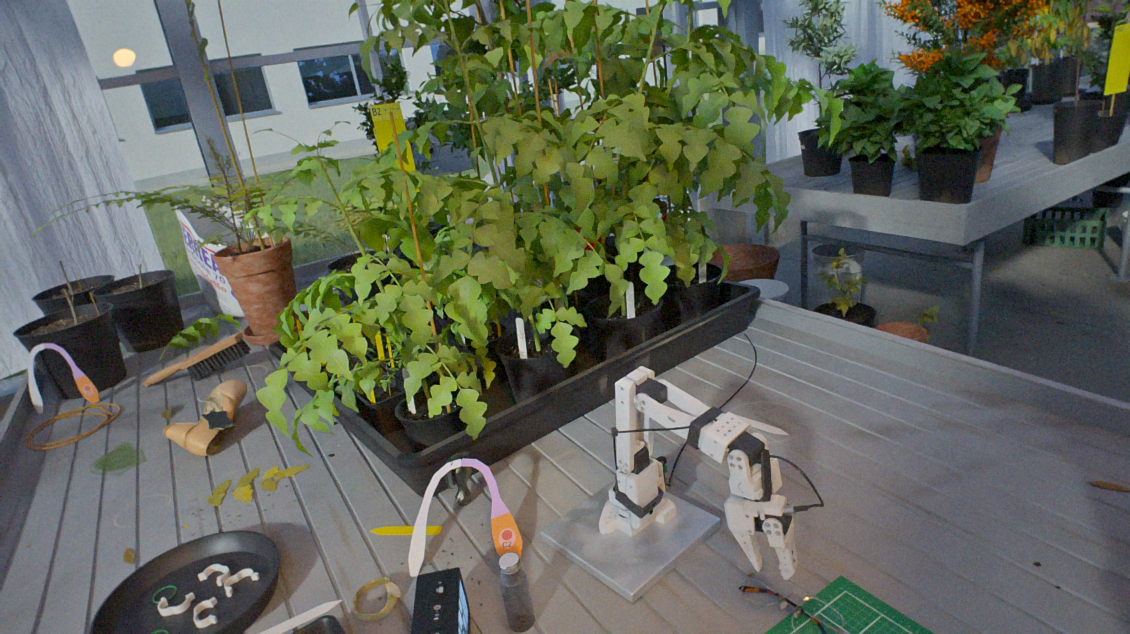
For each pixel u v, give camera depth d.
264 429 1.448
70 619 0.968
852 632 0.766
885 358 1.360
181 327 2.114
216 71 2.743
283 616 0.919
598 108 1.174
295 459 1.310
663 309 1.551
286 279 1.940
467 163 3.269
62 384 1.736
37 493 1.322
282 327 1.144
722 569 0.888
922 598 0.803
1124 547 0.825
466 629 0.830
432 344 1.757
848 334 1.423
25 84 2.322
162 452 1.414
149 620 0.938
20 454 1.497
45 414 1.692
